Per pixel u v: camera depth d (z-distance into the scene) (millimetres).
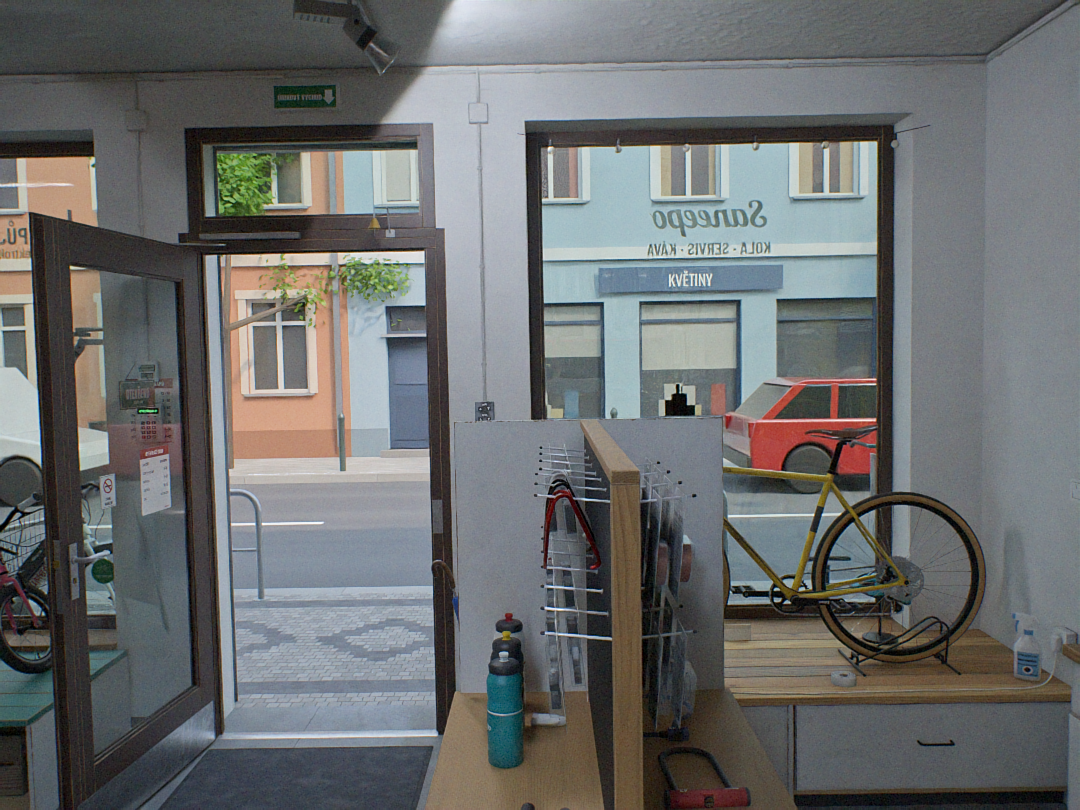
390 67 3936
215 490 4266
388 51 3039
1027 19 3493
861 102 3933
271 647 5404
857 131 4137
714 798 1648
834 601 3558
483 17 3376
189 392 3866
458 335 4007
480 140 3940
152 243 3591
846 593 3569
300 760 3857
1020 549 3713
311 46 3655
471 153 3958
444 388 4010
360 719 4299
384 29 3480
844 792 3350
